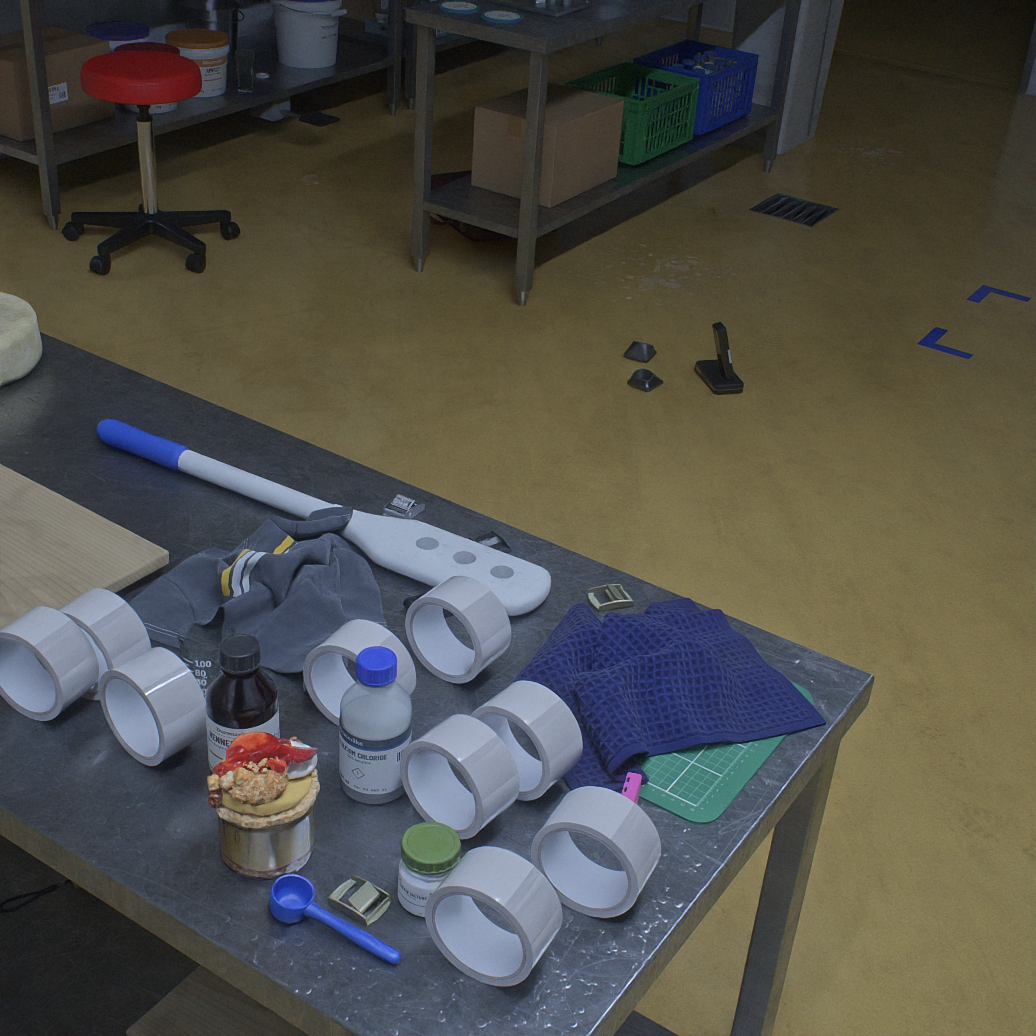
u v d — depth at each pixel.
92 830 1.237
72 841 1.225
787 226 5.154
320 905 1.182
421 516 1.696
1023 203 5.522
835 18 5.788
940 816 2.611
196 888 1.189
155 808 1.264
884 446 3.794
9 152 4.656
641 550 3.298
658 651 1.412
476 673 1.407
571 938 1.168
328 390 3.873
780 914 1.629
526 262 4.332
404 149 5.625
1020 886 2.475
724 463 3.665
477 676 1.448
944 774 2.708
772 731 1.394
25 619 1.329
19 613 1.440
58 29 4.932
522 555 1.639
